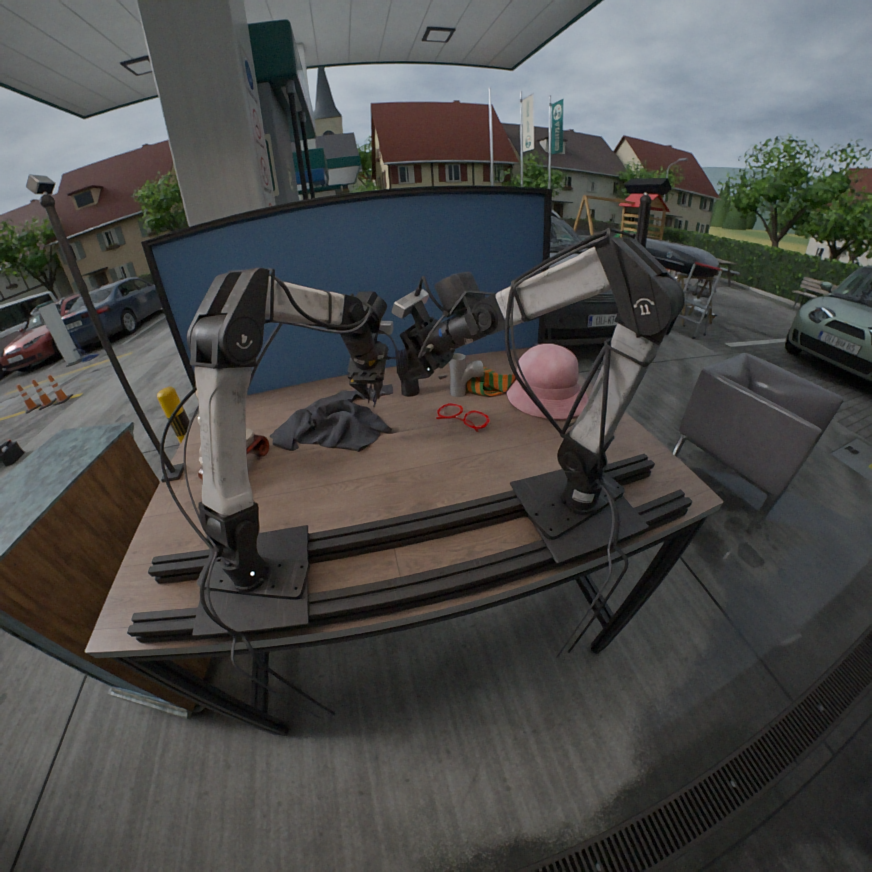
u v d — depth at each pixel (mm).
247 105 808
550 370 860
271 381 1135
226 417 392
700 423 1614
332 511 679
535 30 3116
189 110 745
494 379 996
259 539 565
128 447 835
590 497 537
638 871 548
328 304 522
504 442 829
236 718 734
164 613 437
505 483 716
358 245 956
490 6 2653
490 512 605
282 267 933
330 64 3851
